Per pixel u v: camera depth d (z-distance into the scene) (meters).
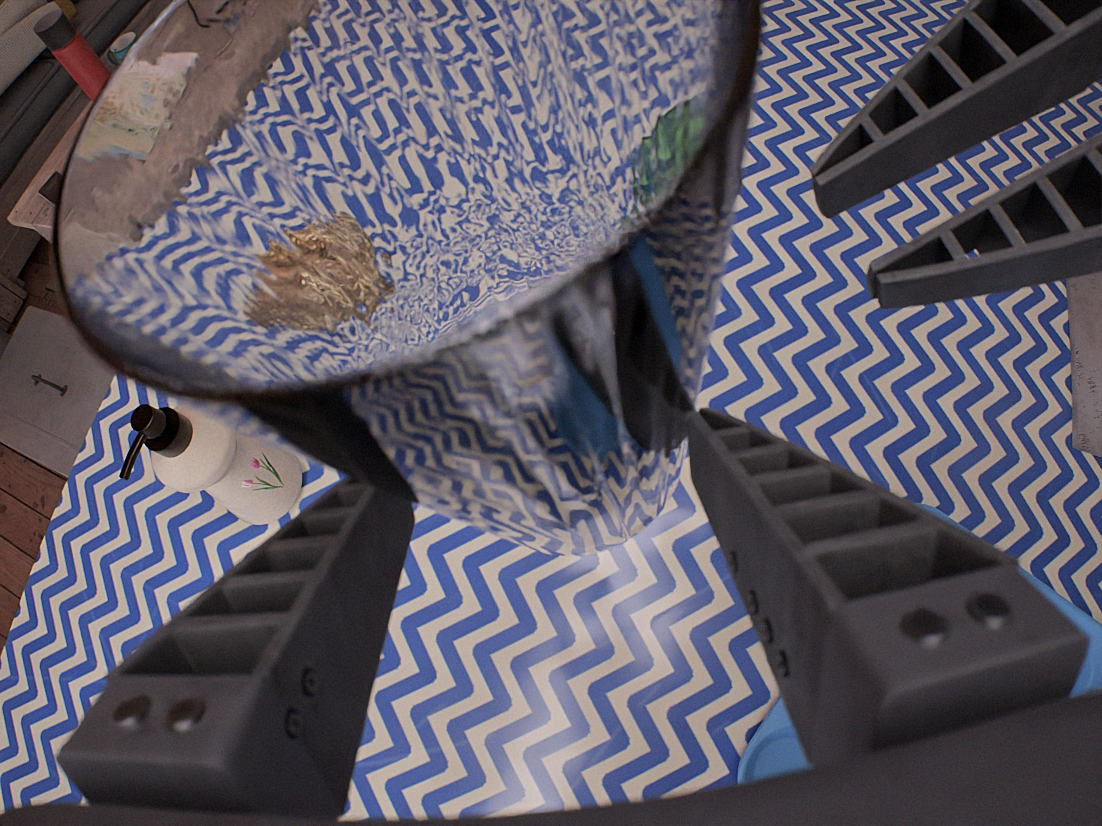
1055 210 0.083
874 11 0.659
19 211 1.220
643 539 0.468
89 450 0.545
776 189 0.569
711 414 0.115
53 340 1.353
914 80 0.101
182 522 0.509
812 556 0.065
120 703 0.055
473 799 0.413
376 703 0.443
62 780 0.434
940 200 0.550
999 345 0.491
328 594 0.078
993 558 0.056
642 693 0.429
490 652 0.450
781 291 0.530
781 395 0.497
